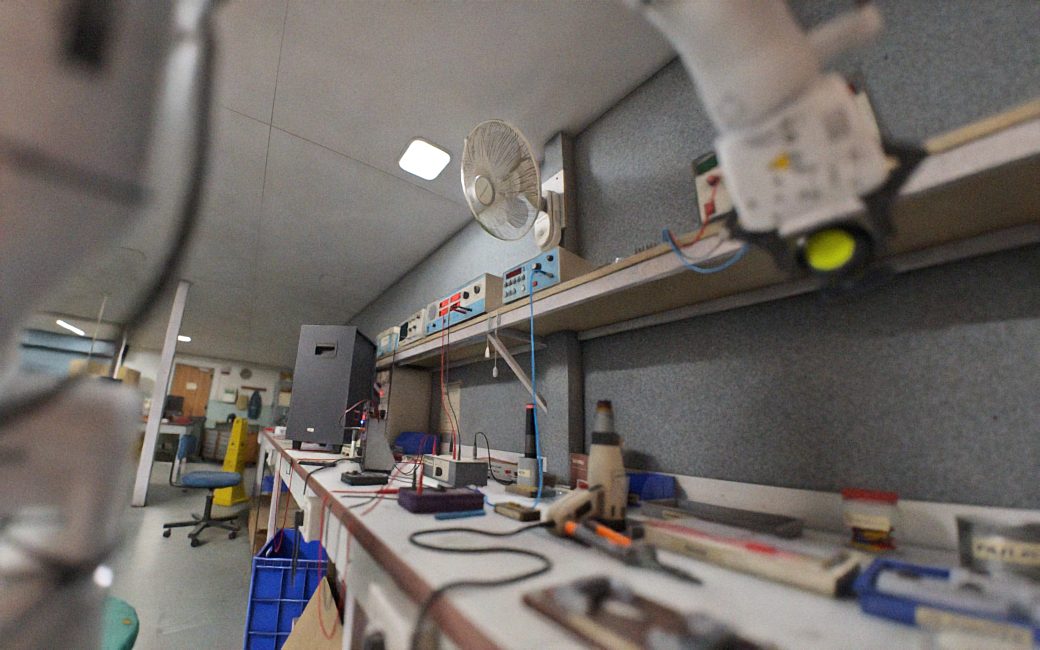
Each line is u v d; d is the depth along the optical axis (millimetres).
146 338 6797
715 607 323
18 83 109
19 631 165
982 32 504
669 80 1098
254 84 1311
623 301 952
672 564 412
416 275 2774
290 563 1312
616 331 1129
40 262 145
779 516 639
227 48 1169
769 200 295
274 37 1129
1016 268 468
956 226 491
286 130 1536
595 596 319
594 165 1340
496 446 1597
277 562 1313
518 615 299
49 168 125
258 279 3331
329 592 962
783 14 221
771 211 300
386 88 1306
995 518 408
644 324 1044
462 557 434
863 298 646
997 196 414
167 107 153
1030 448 433
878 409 606
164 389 3260
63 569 164
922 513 528
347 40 1132
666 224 1050
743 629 282
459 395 1940
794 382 730
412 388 2179
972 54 517
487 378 1741
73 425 195
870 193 257
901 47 611
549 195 1334
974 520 391
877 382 613
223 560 2143
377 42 1134
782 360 755
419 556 427
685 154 1023
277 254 2780
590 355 1229
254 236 2513
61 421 192
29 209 129
